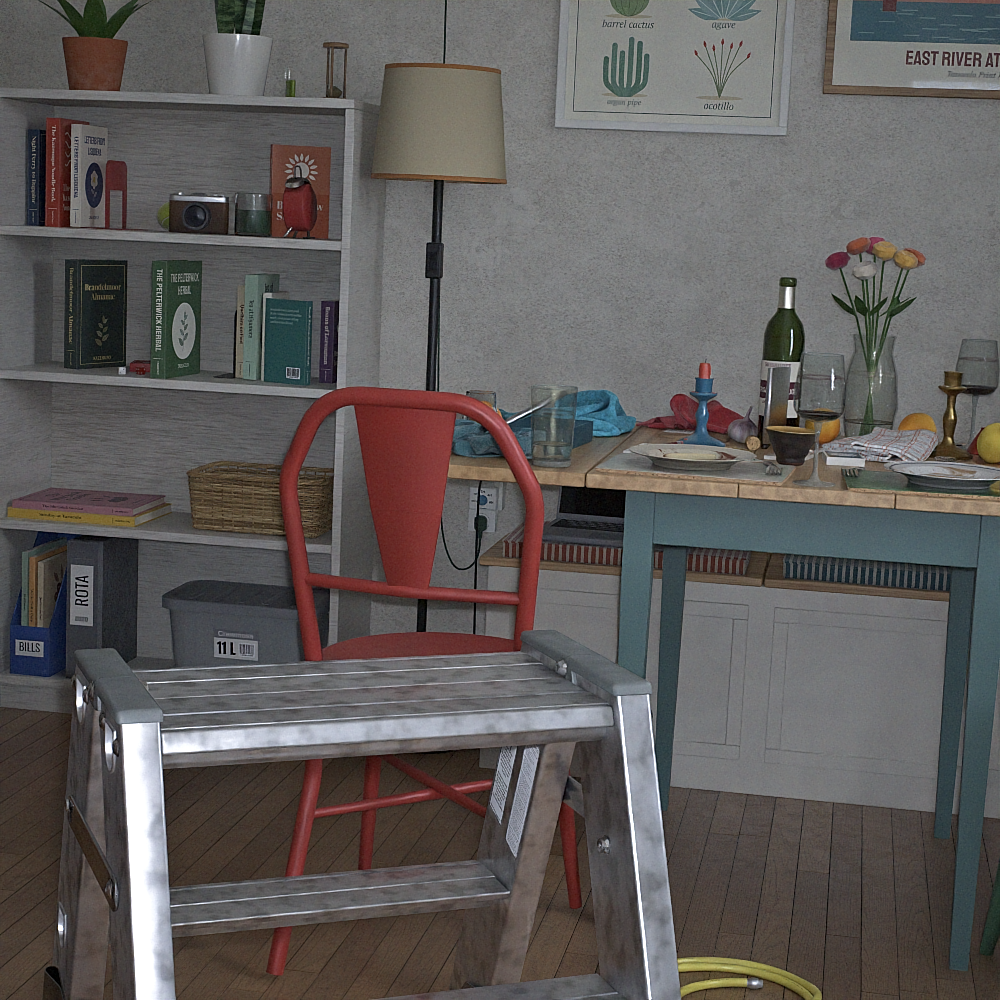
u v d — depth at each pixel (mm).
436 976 2836
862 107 3950
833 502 2830
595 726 1487
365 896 1677
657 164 4047
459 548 4246
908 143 3942
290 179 3956
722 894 3237
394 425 2613
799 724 3778
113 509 4119
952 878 3369
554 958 2924
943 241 3955
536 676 1582
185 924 1597
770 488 2845
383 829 3500
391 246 4182
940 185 3941
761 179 4009
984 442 3223
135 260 4284
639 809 1477
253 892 1675
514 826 1697
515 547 3824
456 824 3547
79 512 4134
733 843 3508
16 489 4220
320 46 4151
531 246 4123
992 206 3927
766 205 4015
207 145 4215
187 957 2864
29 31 4274
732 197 4026
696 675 3805
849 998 2820
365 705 1465
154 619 4395
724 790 3826
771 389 3302
